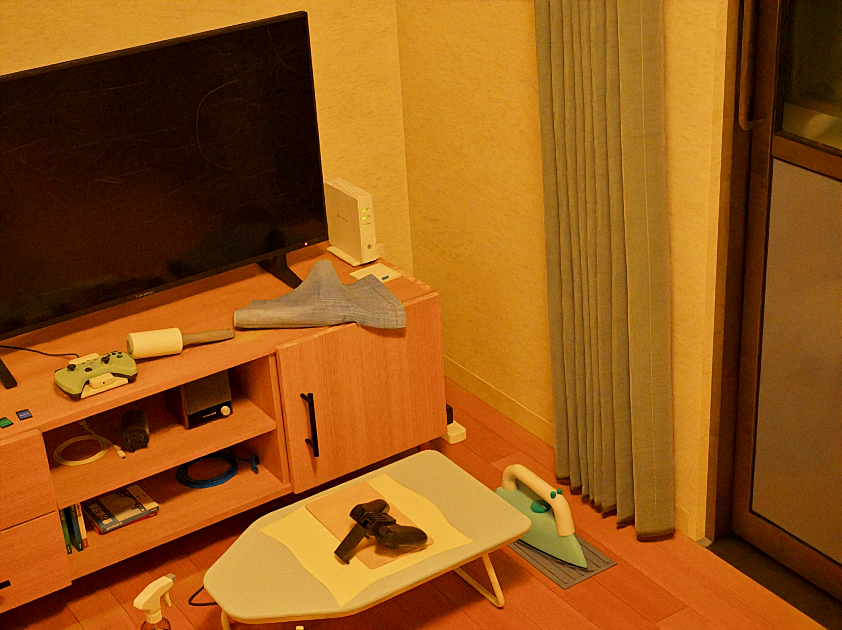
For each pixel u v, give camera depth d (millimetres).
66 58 2896
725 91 2500
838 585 2705
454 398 3521
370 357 2970
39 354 2861
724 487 2876
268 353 2841
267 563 2617
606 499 2982
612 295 2703
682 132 2591
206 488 3003
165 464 2810
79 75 2681
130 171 2811
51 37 2863
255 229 3024
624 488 2924
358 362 2956
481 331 3412
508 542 2667
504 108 3050
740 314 2708
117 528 2886
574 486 3077
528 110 2977
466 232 3335
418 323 3011
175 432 2914
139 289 2917
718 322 2703
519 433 3355
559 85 2646
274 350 2847
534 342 3227
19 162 2675
